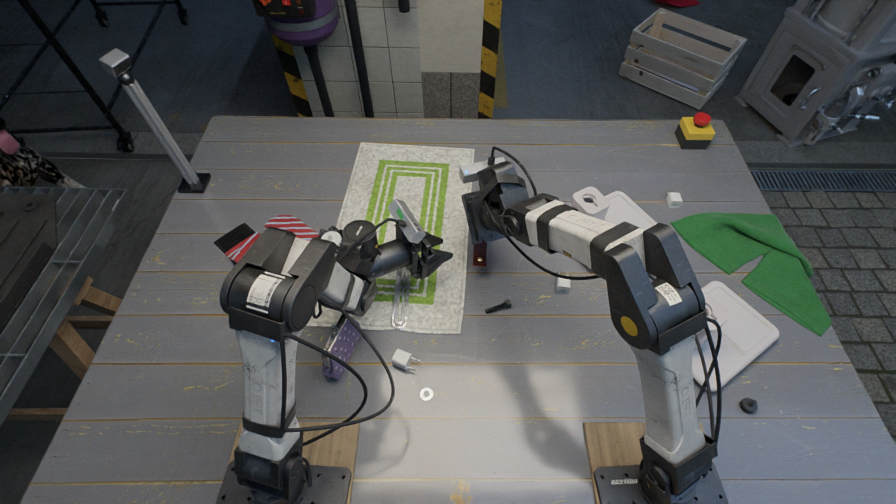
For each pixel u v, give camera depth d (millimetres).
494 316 936
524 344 901
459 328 914
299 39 1482
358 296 763
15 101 2494
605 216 1067
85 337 1707
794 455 790
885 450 798
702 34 2571
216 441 790
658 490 654
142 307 938
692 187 1155
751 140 2396
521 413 823
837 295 1857
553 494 749
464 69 1848
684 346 557
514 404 832
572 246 623
